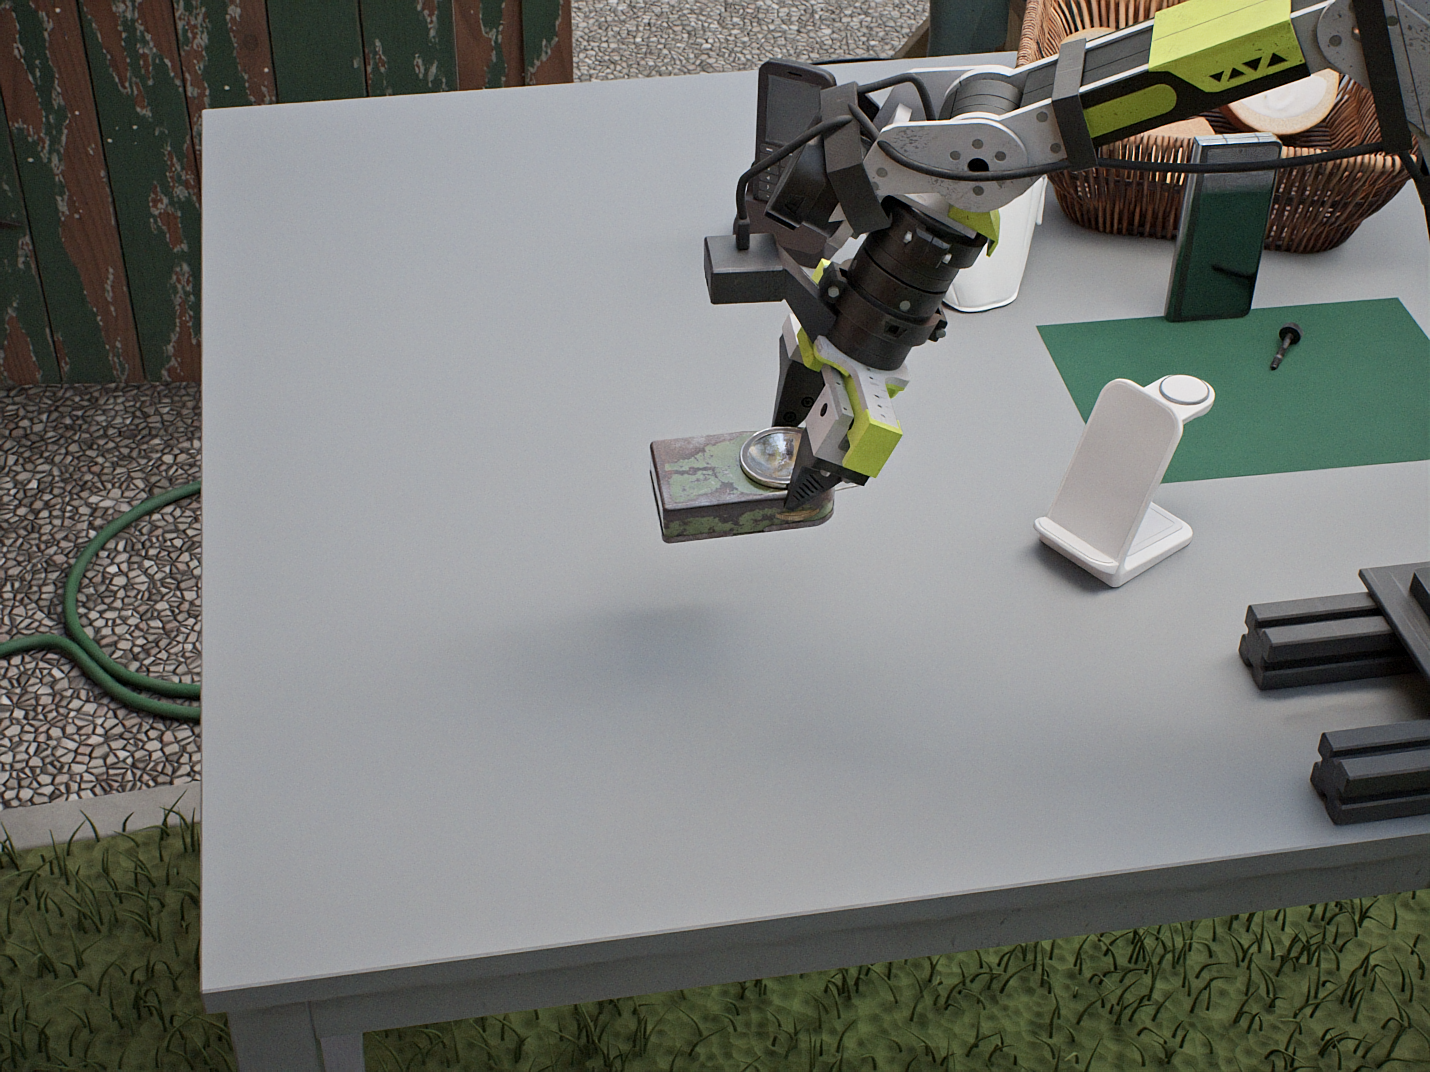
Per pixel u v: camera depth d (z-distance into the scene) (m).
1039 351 1.659
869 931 1.248
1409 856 1.295
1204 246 1.651
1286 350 1.663
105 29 2.802
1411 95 1.098
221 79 2.854
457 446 1.554
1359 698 1.357
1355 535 1.486
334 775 1.293
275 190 1.837
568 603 1.419
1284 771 1.305
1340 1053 2.214
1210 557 1.465
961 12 2.539
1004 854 1.250
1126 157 1.714
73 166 2.922
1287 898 1.299
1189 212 1.630
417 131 1.922
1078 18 1.959
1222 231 1.645
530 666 1.371
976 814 1.274
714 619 1.409
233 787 1.284
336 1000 1.203
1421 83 1.093
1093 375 1.634
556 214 1.811
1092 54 1.176
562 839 1.255
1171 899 1.280
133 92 2.859
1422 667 1.312
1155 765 1.308
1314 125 1.879
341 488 1.513
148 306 3.064
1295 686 1.361
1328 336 1.679
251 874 1.231
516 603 1.419
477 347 1.654
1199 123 1.794
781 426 1.356
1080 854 1.250
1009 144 1.161
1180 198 1.737
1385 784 1.253
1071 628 1.406
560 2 2.791
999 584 1.440
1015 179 1.173
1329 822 1.273
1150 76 1.123
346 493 1.509
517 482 1.521
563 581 1.437
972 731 1.329
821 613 1.415
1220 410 1.600
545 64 2.843
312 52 2.837
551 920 1.206
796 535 1.478
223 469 1.529
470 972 1.193
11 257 3.004
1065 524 1.455
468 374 1.625
